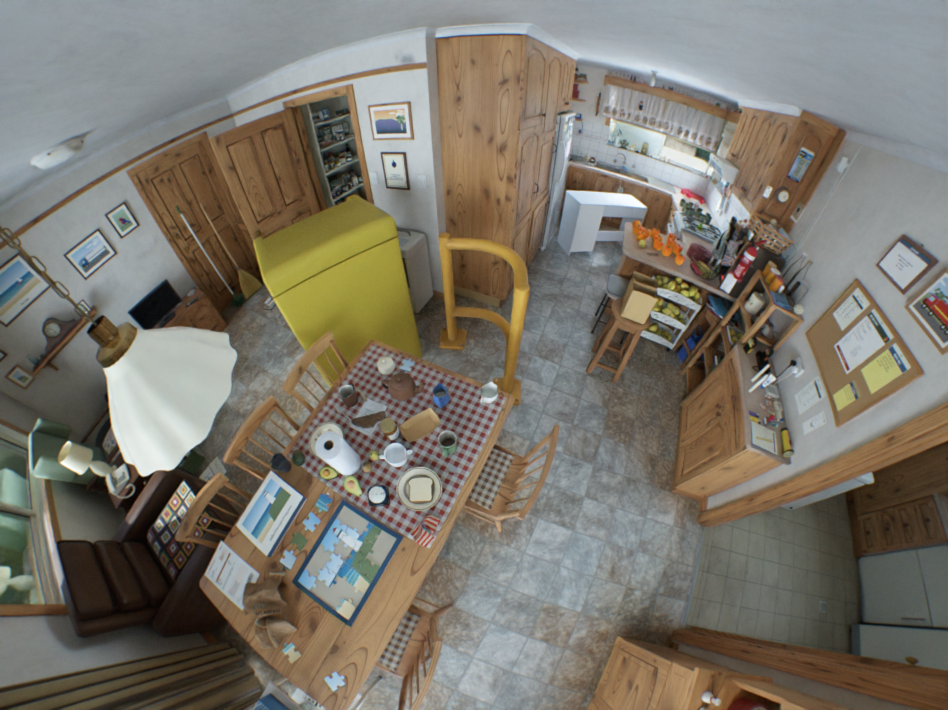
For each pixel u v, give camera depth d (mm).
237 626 741
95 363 1614
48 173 733
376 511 1138
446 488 1210
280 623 754
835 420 780
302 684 643
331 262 1477
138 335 285
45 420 936
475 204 2183
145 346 291
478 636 1313
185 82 775
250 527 997
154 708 378
